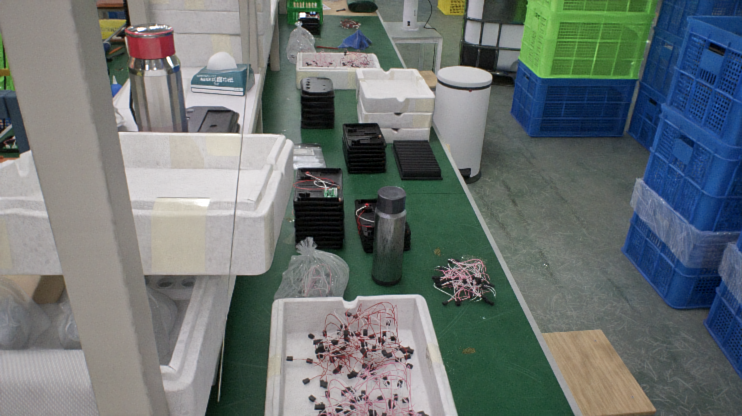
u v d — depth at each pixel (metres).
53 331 0.657
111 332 0.421
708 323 2.446
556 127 4.208
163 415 0.499
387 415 1.016
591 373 1.581
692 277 2.465
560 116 4.170
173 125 0.943
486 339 1.234
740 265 2.253
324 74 2.530
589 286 2.678
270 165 0.687
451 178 1.872
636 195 3.469
